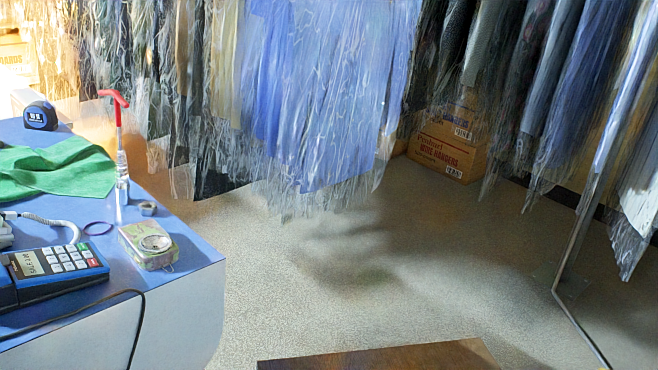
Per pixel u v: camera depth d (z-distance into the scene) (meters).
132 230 0.921
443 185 3.221
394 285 2.318
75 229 0.933
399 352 1.360
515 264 2.570
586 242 2.832
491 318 2.200
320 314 2.101
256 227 2.584
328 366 1.291
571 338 2.147
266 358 1.870
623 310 2.348
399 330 2.075
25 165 1.086
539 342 2.105
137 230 0.923
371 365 1.310
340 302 2.178
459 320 2.167
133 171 2.918
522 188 3.317
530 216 3.011
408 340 2.032
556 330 2.180
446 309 2.218
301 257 2.416
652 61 1.984
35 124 1.267
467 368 1.338
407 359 1.342
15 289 0.744
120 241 0.925
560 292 2.400
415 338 2.046
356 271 2.373
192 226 2.526
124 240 0.907
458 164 3.242
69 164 1.148
